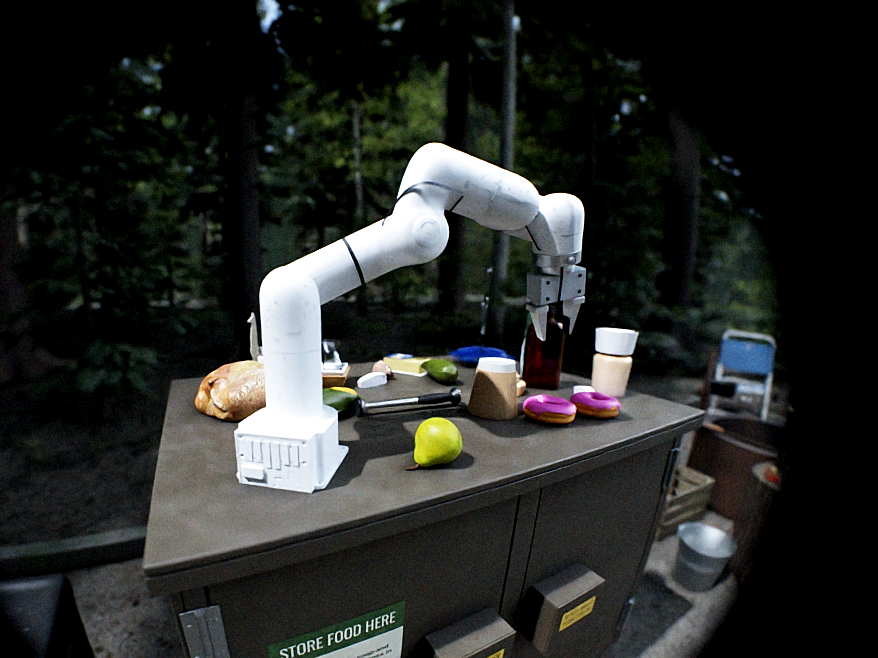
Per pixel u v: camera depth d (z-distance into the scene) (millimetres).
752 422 2163
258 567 394
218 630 428
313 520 427
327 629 503
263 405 731
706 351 5693
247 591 436
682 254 5667
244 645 453
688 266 5685
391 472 538
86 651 754
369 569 508
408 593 552
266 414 533
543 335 657
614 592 887
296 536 405
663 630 1215
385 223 550
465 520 565
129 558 1621
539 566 688
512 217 523
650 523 875
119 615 1316
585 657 935
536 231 576
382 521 450
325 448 496
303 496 475
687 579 1389
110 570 1548
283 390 497
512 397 747
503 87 4562
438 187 482
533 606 693
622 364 866
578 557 747
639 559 904
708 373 2242
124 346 2883
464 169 480
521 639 737
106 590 1432
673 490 2036
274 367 493
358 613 520
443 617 603
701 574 1336
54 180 2397
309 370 501
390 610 545
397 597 545
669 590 1402
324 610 493
